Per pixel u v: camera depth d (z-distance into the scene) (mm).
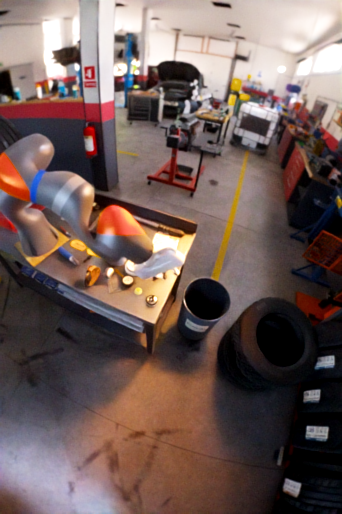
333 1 1407
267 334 1790
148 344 1382
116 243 578
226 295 1489
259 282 2206
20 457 922
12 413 1115
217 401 1421
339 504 465
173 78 5824
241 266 2321
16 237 1105
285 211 3212
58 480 889
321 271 2128
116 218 569
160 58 9610
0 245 1051
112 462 1055
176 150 2582
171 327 1786
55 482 874
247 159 4452
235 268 2292
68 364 1459
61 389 1326
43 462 949
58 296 1647
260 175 3969
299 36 4126
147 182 3217
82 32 1309
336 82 2957
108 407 1307
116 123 5306
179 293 2014
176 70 5311
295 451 1153
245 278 2219
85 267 1035
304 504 577
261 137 4482
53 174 509
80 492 867
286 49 6589
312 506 539
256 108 4064
